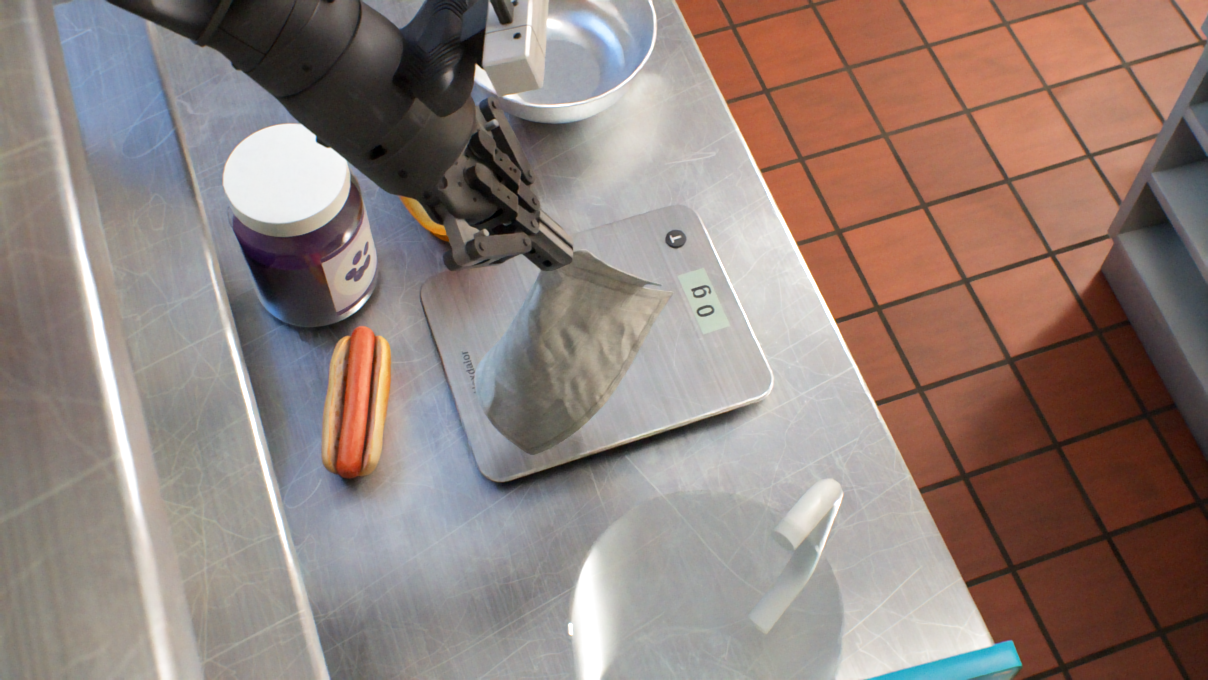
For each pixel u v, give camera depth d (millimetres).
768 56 2556
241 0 747
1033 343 2278
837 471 1187
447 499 1173
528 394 1054
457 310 1238
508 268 1258
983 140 2469
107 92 791
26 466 312
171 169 766
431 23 800
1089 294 2322
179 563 660
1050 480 2164
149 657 292
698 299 1244
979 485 2160
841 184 2423
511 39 756
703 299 1244
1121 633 2051
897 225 2384
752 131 2476
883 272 2340
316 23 763
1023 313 2304
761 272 1279
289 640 643
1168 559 2105
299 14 756
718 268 1259
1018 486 2160
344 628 1120
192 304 726
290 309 1221
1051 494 2154
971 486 2159
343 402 1194
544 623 1123
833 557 1150
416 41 802
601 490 1177
